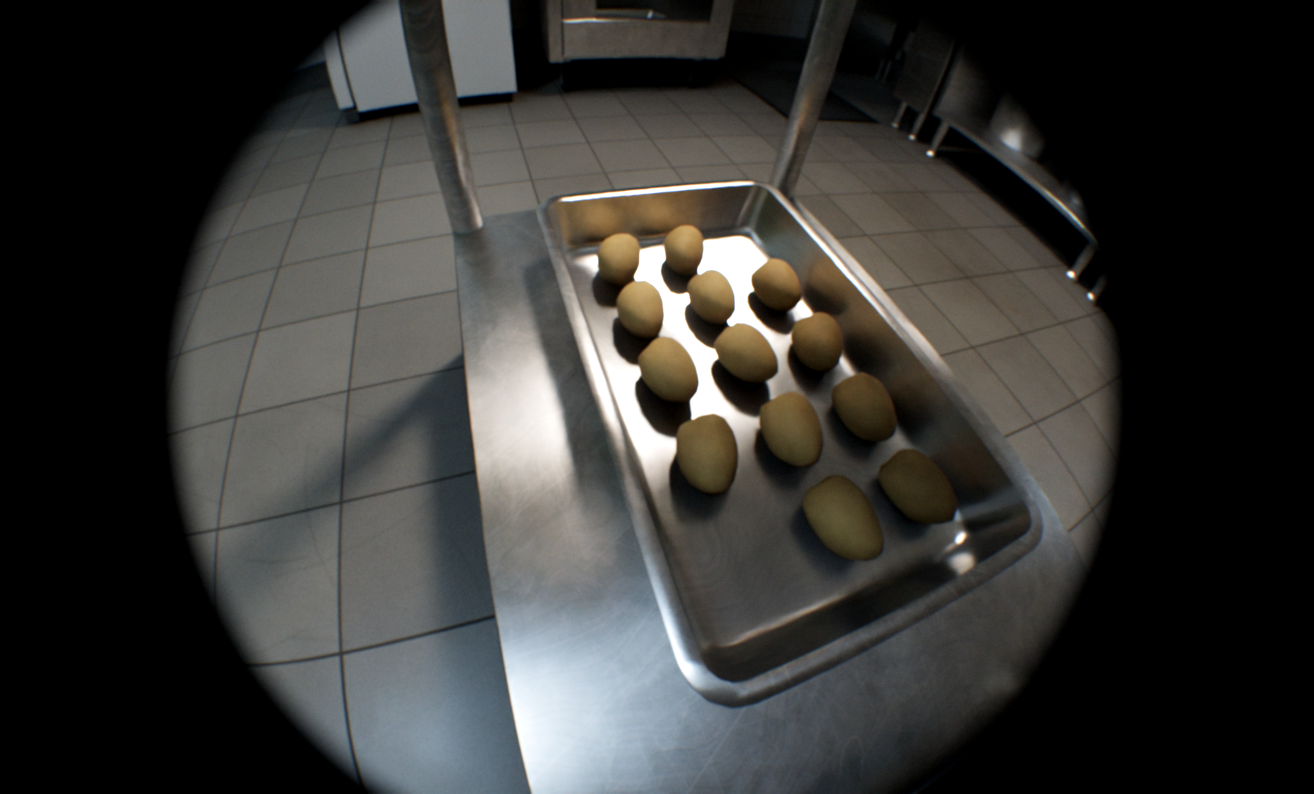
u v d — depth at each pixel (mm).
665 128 1326
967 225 1160
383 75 1158
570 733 253
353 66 1097
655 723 260
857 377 394
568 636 288
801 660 233
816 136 1419
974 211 1227
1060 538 354
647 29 1304
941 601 256
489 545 320
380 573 499
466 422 636
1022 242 1156
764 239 570
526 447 372
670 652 287
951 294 939
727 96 1580
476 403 394
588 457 371
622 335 459
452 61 1203
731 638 295
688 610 302
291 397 633
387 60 1127
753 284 492
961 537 349
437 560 516
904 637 300
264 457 569
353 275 810
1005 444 416
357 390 652
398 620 470
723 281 451
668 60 1830
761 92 1651
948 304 914
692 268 497
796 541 341
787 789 239
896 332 405
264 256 833
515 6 1550
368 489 560
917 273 972
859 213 1113
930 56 1283
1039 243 1176
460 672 446
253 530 506
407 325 741
